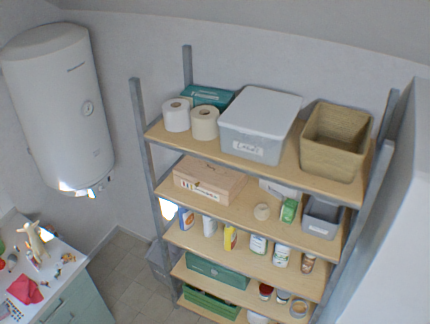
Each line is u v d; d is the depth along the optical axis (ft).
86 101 5.078
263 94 4.330
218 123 3.873
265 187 5.054
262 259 5.400
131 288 8.044
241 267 5.293
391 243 2.673
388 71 3.748
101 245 8.968
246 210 4.789
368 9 2.781
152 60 5.437
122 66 5.838
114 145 7.304
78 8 5.450
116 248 9.027
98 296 6.119
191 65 5.074
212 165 5.092
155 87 5.746
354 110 3.990
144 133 4.501
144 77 5.736
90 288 5.823
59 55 4.376
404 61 3.576
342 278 5.242
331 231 4.161
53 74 4.456
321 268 5.200
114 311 7.516
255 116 3.919
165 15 4.788
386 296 3.068
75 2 5.118
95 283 8.125
